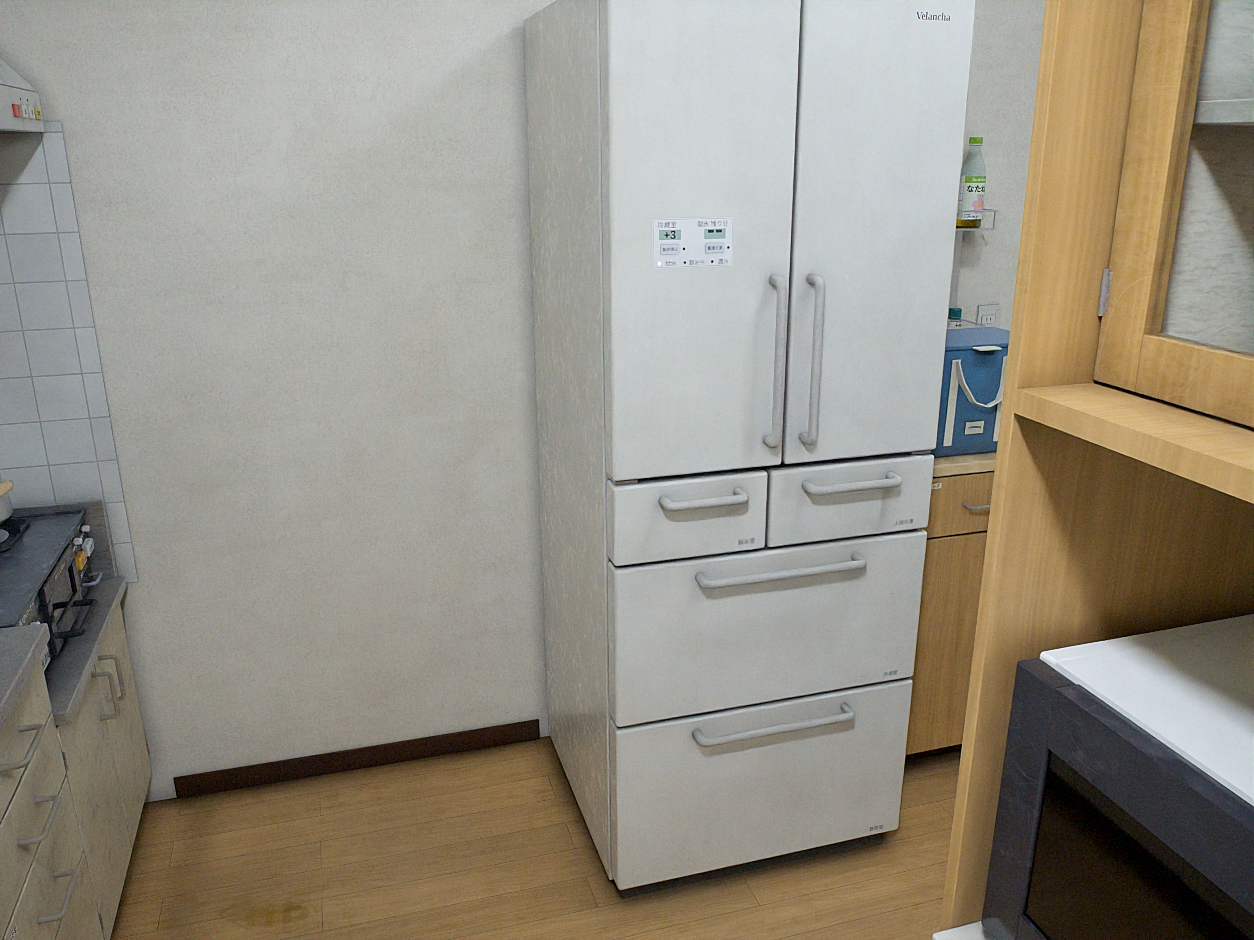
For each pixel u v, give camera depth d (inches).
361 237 94.88
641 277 73.03
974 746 37.31
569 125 79.56
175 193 89.05
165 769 104.97
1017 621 36.07
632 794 86.75
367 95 91.31
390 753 111.86
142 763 99.59
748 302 76.11
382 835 100.45
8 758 62.75
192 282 91.67
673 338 75.19
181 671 102.32
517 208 98.37
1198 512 37.14
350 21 89.05
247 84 88.14
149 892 92.44
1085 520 35.59
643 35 67.91
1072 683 33.82
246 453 97.73
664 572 81.03
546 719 116.91
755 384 78.37
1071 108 30.45
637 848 88.70
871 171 75.86
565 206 83.43
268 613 103.22
